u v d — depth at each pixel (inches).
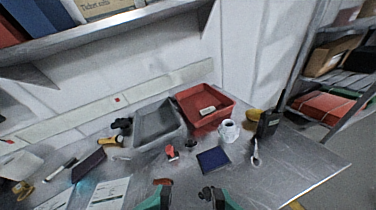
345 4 35.07
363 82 32.83
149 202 3.35
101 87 24.85
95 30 13.21
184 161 16.28
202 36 25.28
